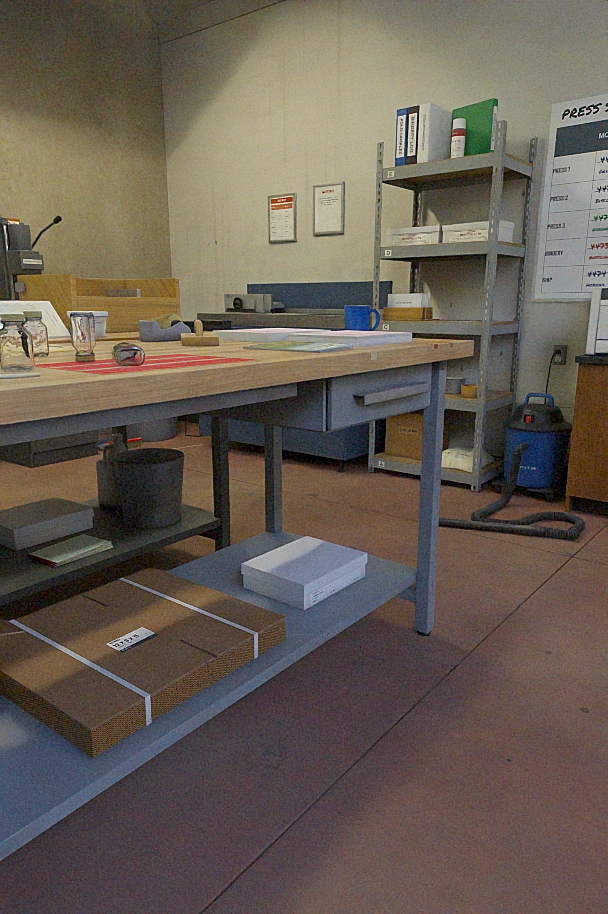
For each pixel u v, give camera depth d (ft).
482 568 8.410
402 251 11.801
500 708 5.538
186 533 7.838
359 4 13.178
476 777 4.747
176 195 17.244
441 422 6.233
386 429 13.075
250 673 4.836
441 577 8.130
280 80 14.627
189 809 4.447
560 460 11.224
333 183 14.188
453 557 8.765
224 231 16.440
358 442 13.101
